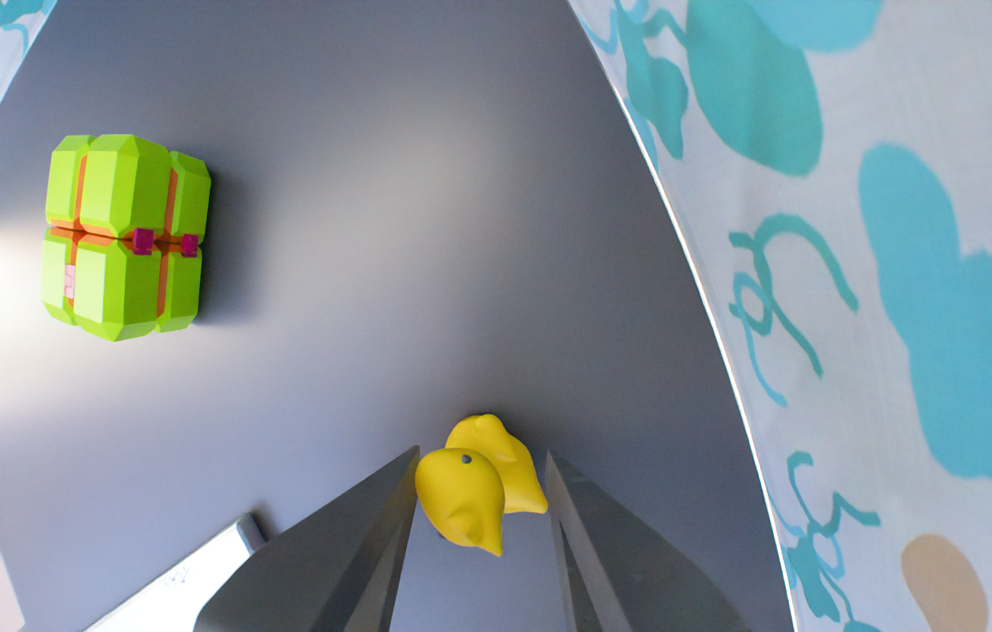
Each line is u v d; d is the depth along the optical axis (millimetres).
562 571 106
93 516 155
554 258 142
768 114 73
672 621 60
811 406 96
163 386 149
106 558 157
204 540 153
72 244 97
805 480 111
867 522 81
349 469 149
